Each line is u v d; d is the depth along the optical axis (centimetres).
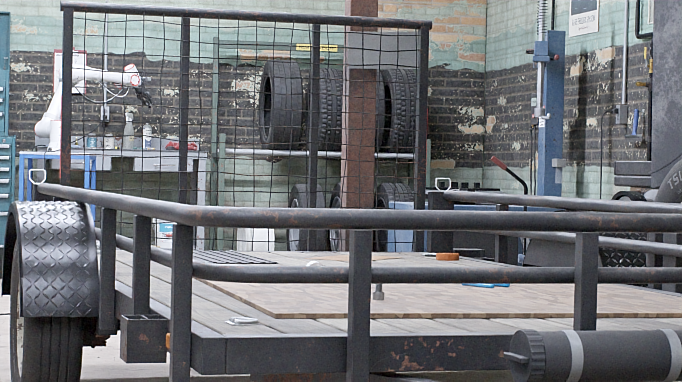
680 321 362.1
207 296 401.2
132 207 366.5
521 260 877.0
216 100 1097.0
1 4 1082.7
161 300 386.6
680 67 551.1
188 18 612.8
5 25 1079.0
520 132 1075.5
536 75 1043.8
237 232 1102.1
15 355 489.7
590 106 945.7
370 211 308.9
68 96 599.5
